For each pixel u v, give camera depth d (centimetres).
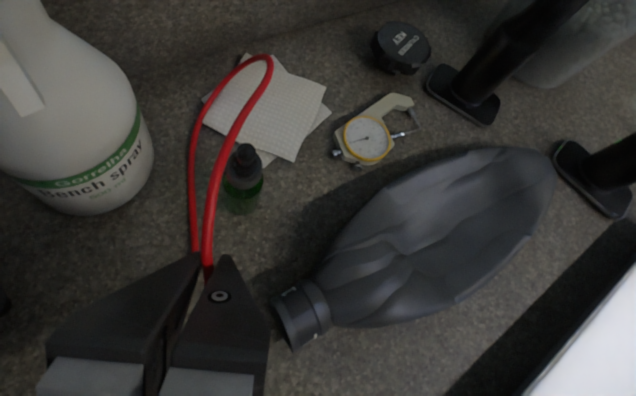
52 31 15.1
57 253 22.3
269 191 27.0
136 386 9.6
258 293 23.4
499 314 25.8
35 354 19.6
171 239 24.0
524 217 27.9
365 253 22.2
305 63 34.0
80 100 16.5
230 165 20.9
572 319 26.6
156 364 11.0
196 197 25.7
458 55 38.7
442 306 22.7
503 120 35.3
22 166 16.7
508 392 23.3
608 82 41.5
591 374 24.6
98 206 22.4
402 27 34.5
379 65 35.7
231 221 25.4
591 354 25.3
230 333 10.9
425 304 22.2
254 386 10.2
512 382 23.7
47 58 14.9
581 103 38.8
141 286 12.7
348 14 38.3
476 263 25.6
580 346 25.4
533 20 26.0
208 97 29.8
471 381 23.2
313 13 35.0
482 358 24.1
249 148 19.6
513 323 25.6
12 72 9.9
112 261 22.6
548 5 24.8
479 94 32.8
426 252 25.9
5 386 18.7
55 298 21.1
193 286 14.7
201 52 31.4
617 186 30.8
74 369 9.6
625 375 25.0
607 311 27.2
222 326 11.2
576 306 27.2
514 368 24.1
